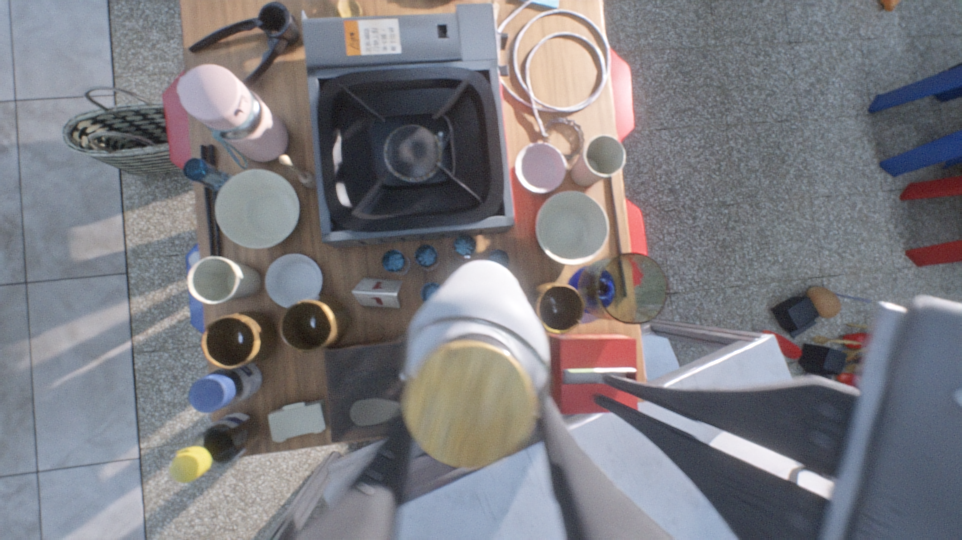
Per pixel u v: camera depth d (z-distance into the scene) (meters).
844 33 1.567
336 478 1.176
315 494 1.070
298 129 0.636
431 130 0.639
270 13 0.608
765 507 0.132
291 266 0.619
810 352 1.445
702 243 1.471
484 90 0.577
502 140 0.577
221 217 0.571
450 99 0.554
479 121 0.586
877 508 0.113
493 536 0.779
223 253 0.616
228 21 0.634
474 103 0.588
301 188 0.631
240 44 0.634
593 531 0.106
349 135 0.570
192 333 1.300
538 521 0.788
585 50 0.685
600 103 0.682
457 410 0.141
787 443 0.134
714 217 1.480
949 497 0.107
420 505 0.769
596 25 0.689
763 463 0.722
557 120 0.667
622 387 0.176
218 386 0.515
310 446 0.614
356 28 0.559
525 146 0.667
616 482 0.805
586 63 0.684
